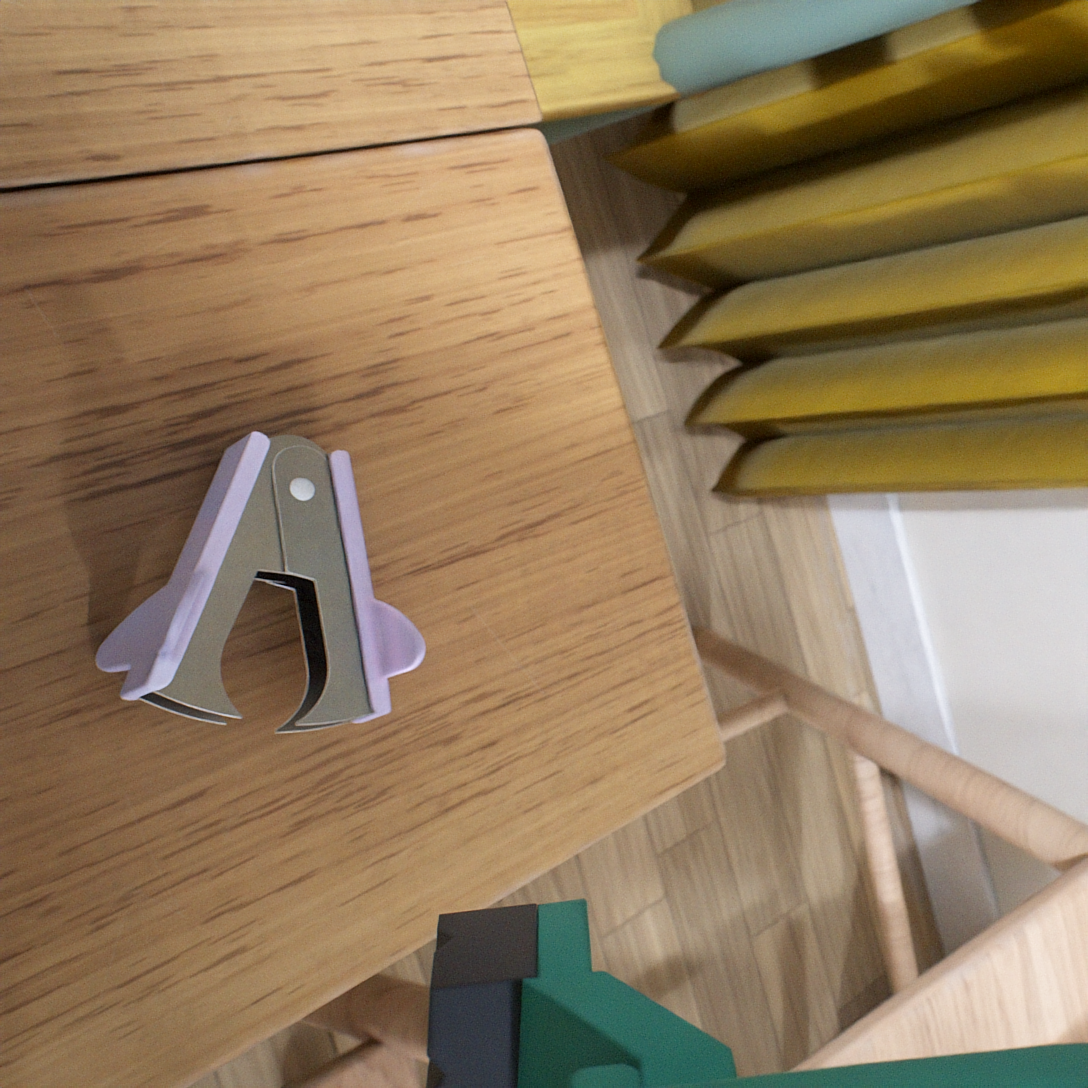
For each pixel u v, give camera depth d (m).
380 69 0.317
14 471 0.269
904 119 0.990
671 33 0.721
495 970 0.140
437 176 0.325
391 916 0.315
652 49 0.729
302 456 0.292
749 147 1.075
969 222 0.972
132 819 0.281
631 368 1.248
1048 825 0.871
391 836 0.315
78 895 0.275
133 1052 0.282
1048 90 0.927
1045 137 0.885
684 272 1.180
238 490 0.280
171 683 0.265
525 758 0.337
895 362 1.053
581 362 0.349
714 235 1.105
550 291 0.344
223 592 0.275
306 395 0.304
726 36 0.698
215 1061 0.292
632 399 1.248
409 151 0.322
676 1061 0.124
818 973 1.388
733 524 1.323
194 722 0.288
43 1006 0.272
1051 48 0.864
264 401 0.298
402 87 0.320
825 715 1.081
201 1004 0.290
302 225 0.304
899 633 1.393
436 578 0.323
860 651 1.434
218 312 0.293
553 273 0.345
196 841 0.289
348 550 0.292
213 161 0.294
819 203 1.028
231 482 0.280
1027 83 0.913
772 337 1.140
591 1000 0.134
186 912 0.288
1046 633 1.275
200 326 0.290
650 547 0.362
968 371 0.980
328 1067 0.750
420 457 0.320
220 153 0.294
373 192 0.315
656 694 0.363
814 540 1.393
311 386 0.305
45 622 0.272
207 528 0.277
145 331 0.284
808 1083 0.111
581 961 0.141
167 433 0.286
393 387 0.317
